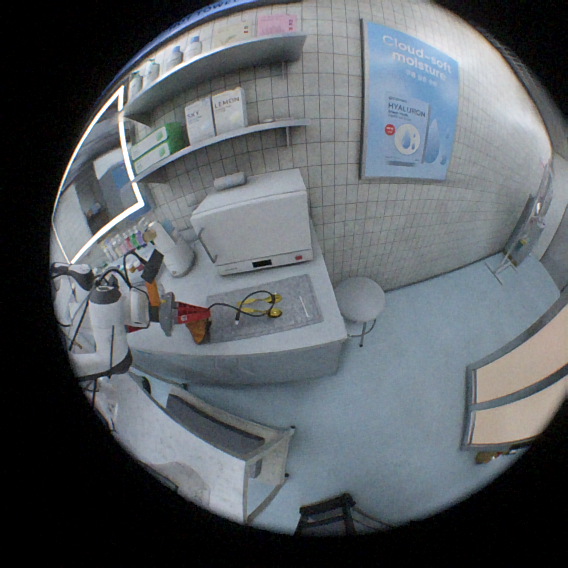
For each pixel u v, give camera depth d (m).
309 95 0.463
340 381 1.022
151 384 0.703
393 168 0.735
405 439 0.628
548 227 1.318
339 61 0.363
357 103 0.513
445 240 1.270
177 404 0.517
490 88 0.323
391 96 0.479
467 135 0.631
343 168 0.718
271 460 0.448
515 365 0.437
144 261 0.212
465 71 0.301
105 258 0.523
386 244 1.126
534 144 0.554
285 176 0.552
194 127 0.325
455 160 0.756
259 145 0.564
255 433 0.577
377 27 0.200
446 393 0.821
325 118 0.545
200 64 0.159
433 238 1.209
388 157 0.691
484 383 0.652
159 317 0.244
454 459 0.330
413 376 0.988
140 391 0.224
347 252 1.093
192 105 0.268
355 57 0.350
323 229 0.931
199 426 0.462
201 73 0.216
